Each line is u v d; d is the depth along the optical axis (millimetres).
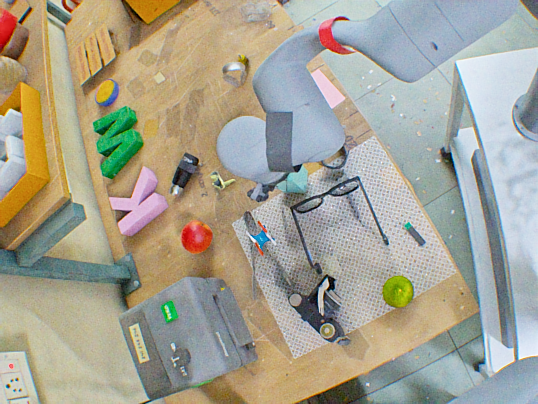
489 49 1449
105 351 774
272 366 746
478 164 1103
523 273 694
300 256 774
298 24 1851
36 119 627
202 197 891
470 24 295
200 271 853
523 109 708
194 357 645
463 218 1378
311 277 756
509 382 290
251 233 825
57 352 653
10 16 703
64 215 583
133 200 920
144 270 914
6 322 579
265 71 442
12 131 615
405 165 1510
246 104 899
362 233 736
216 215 867
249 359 711
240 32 957
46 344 639
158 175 956
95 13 1265
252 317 785
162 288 883
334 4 1797
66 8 1371
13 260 611
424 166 1479
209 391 785
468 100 815
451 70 1504
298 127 434
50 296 717
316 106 435
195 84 974
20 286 656
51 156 603
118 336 840
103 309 846
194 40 1014
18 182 552
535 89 610
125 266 934
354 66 1685
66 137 1060
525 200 722
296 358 732
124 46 1134
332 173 784
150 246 921
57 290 745
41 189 596
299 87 436
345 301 721
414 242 694
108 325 831
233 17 979
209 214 874
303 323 742
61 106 1109
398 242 706
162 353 671
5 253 600
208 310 684
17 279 657
